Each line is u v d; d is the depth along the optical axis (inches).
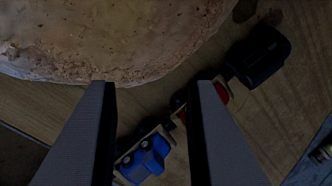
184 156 16.46
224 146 2.53
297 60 16.75
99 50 7.49
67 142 2.50
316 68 17.89
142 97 13.25
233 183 2.31
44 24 6.58
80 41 7.14
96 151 2.50
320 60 17.69
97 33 7.15
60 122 12.05
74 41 7.09
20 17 6.41
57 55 7.29
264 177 2.35
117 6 6.80
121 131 13.66
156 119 14.24
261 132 18.60
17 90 10.67
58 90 11.35
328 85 19.36
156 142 12.87
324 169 25.24
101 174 2.36
